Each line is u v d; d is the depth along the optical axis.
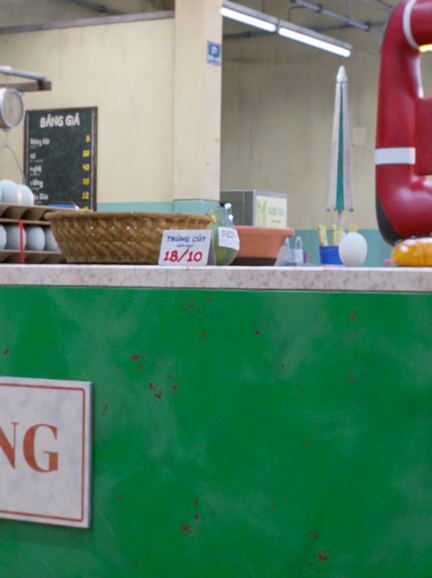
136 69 8.435
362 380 1.783
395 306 1.760
